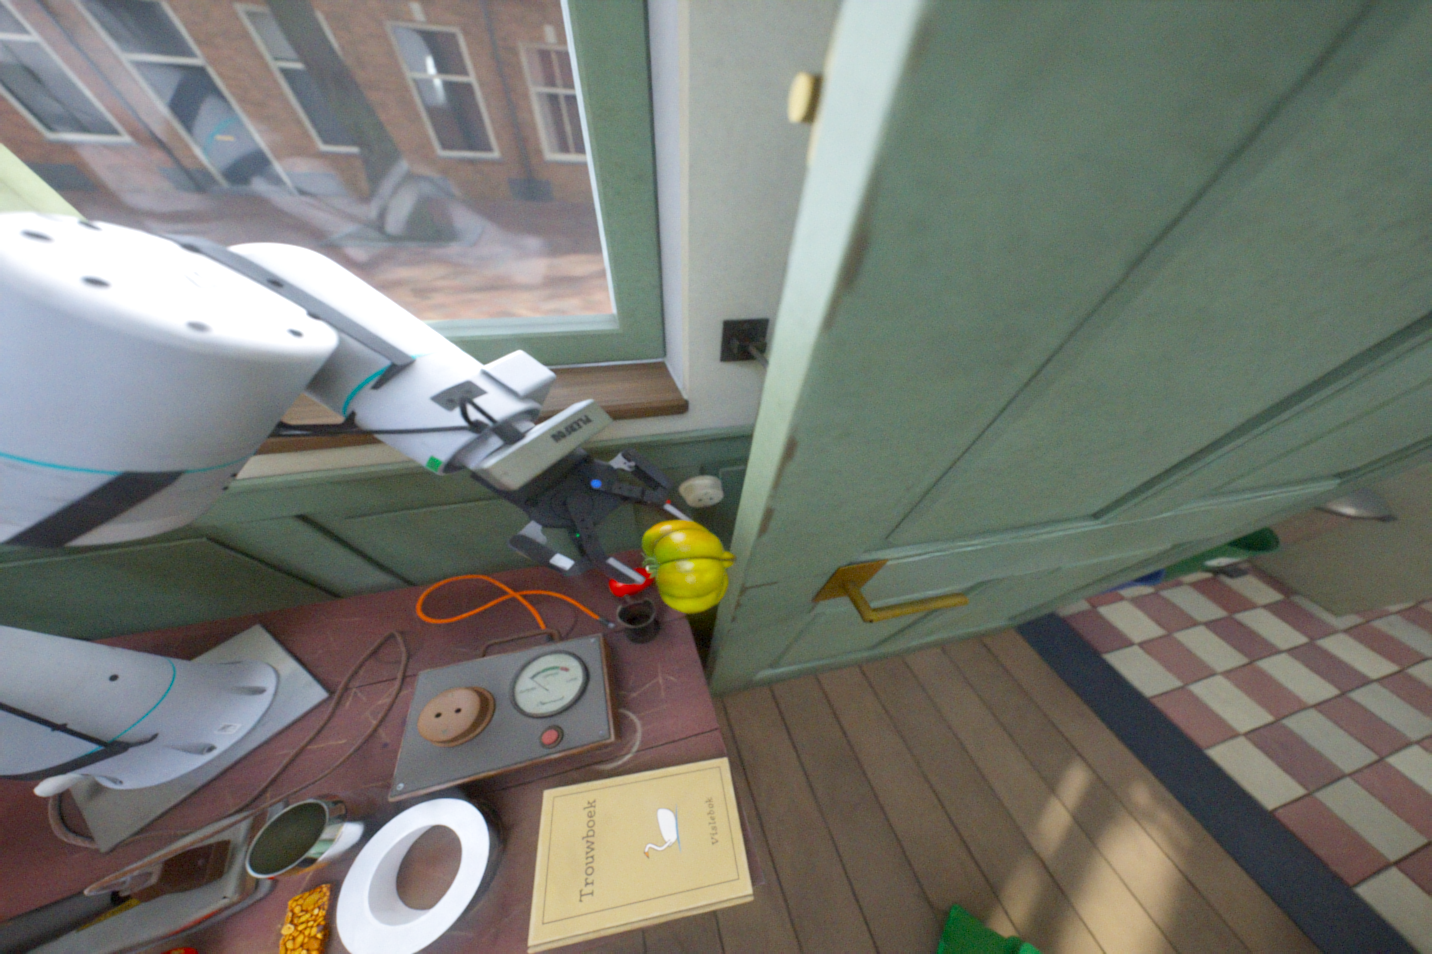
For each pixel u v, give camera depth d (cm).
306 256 25.2
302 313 21.1
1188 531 61.7
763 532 29.5
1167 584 153.6
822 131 13.0
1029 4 9.1
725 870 39.1
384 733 49.3
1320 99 13.0
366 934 34.3
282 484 44.8
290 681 52.7
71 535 21.3
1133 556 72.7
